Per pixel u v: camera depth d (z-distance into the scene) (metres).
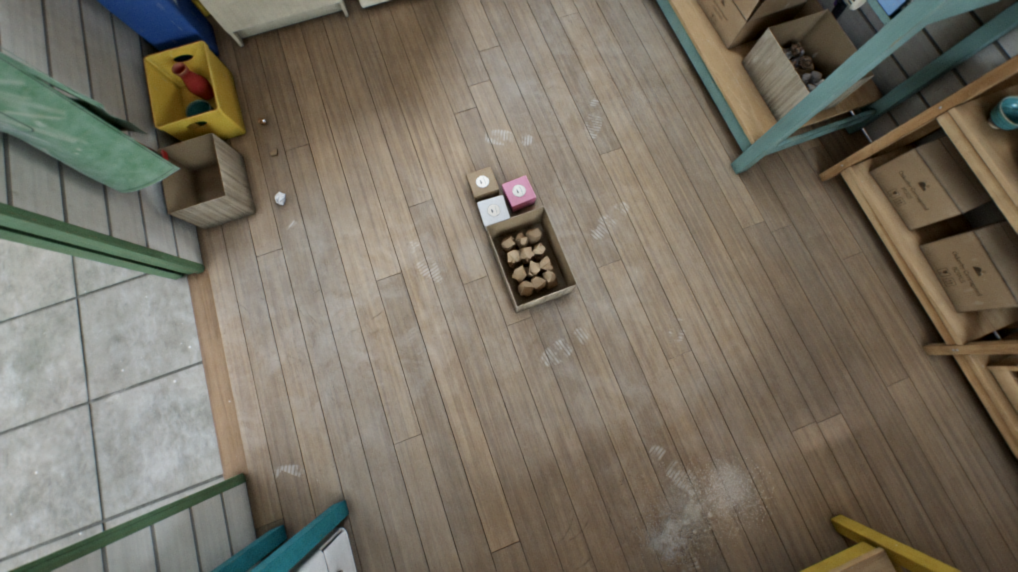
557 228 1.564
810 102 1.208
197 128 1.529
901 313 1.500
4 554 1.270
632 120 1.687
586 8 1.826
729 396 1.419
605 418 1.395
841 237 1.571
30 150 1.013
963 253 1.290
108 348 1.430
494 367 1.432
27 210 0.955
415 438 1.371
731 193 1.611
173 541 1.016
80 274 1.494
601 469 1.355
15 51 1.067
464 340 1.454
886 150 1.597
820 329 1.482
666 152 1.652
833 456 1.375
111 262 1.232
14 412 1.373
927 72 1.353
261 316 1.465
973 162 1.146
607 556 1.292
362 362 1.430
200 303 1.467
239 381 1.408
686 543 1.304
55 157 1.026
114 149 1.065
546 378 1.425
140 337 1.441
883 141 1.351
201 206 1.402
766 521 1.323
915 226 1.405
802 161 1.651
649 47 1.779
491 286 1.504
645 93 1.720
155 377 1.410
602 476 1.350
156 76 1.558
